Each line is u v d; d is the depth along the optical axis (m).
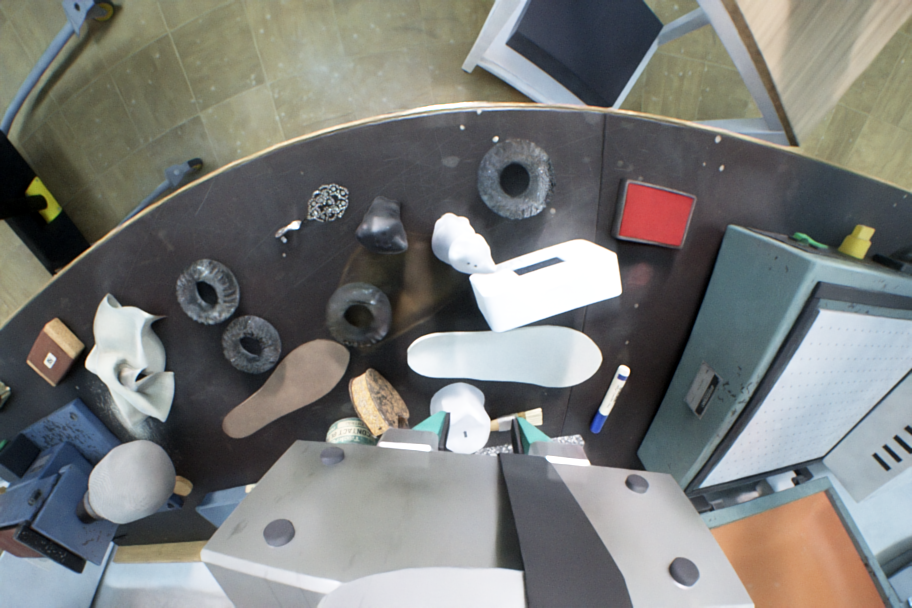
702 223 0.231
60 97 0.328
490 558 0.051
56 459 0.356
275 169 0.199
